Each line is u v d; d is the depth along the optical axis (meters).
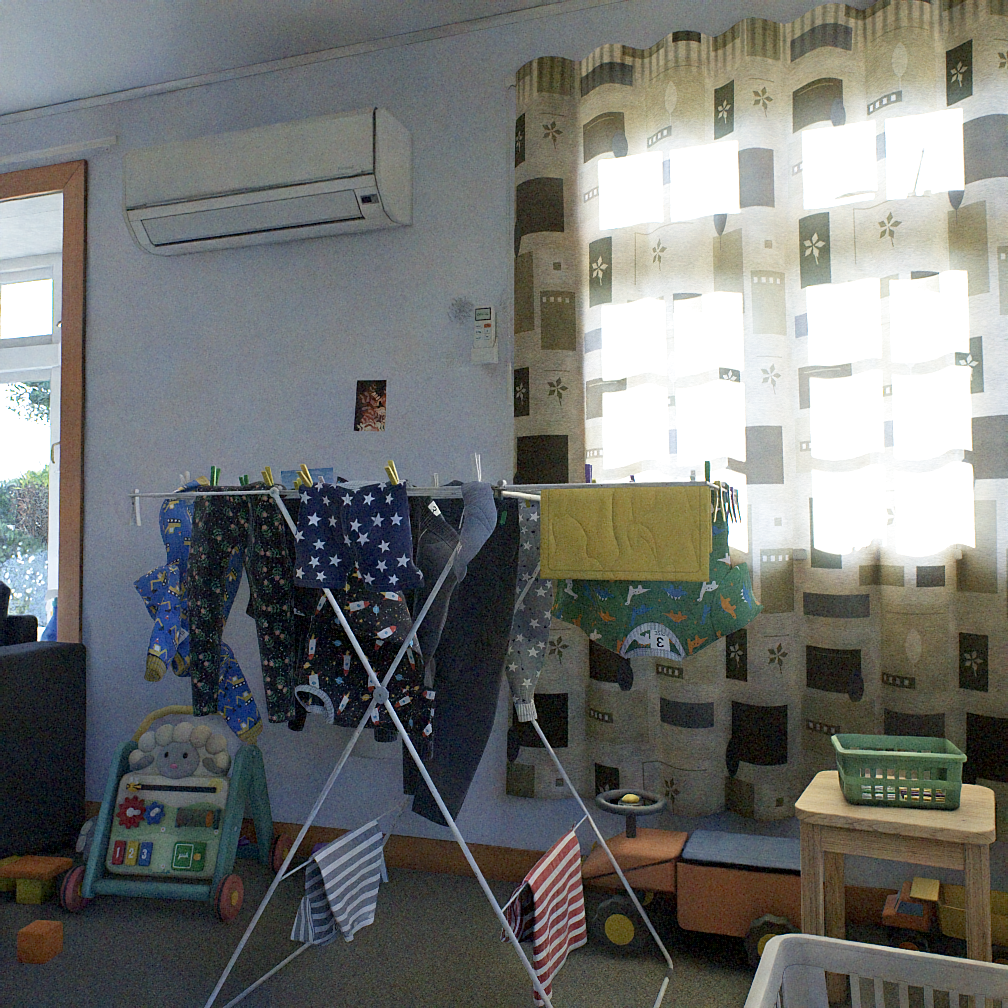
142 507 3.000
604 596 1.787
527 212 2.490
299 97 2.859
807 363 2.276
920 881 2.103
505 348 2.607
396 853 2.649
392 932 2.215
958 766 1.629
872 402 2.243
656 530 1.624
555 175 2.472
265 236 2.754
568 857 1.885
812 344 2.259
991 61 2.113
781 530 2.277
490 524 1.566
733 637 2.335
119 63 2.886
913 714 2.150
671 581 1.751
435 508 1.923
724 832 2.220
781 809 2.273
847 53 2.253
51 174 3.152
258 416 2.867
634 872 2.117
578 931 1.903
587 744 2.471
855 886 2.248
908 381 2.160
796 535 2.307
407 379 2.704
